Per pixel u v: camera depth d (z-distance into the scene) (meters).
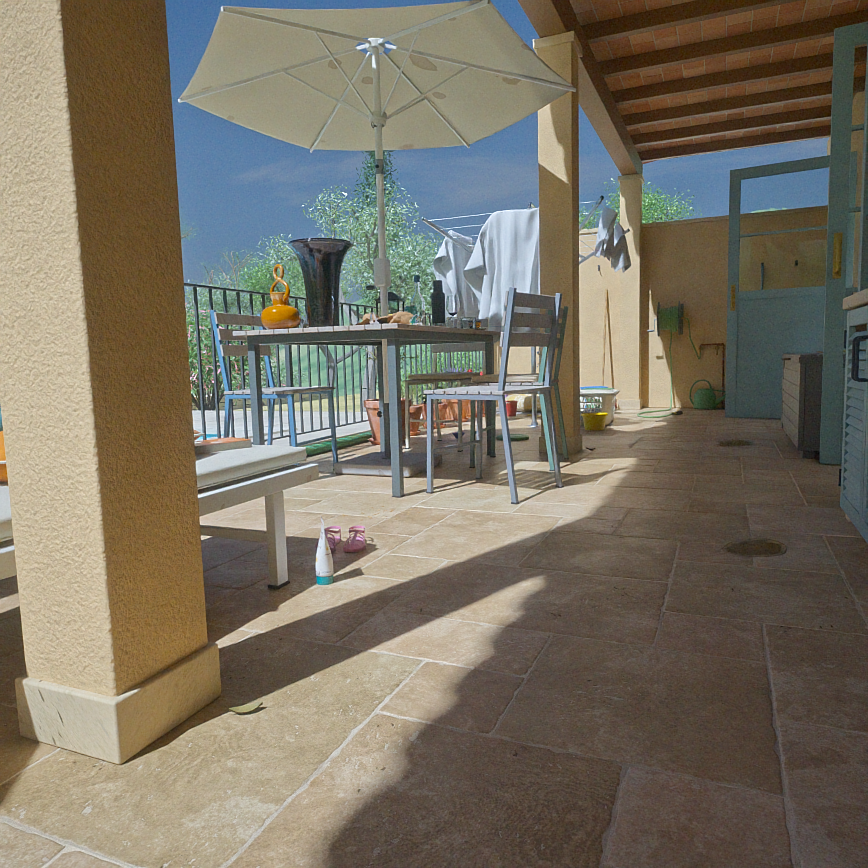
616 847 0.809
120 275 0.998
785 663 1.270
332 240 2.885
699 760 0.976
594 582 1.748
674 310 6.733
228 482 1.663
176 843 0.836
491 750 1.015
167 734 1.083
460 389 2.911
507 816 0.869
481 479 3.257
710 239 6.801
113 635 0.998
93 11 0.948
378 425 4.642
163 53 1.067
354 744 1.041
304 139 4.135
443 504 2.725
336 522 2.470
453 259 5.537
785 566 1.835
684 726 1.066
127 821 0.879
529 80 3.404
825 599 1.588
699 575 1.781
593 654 1.330
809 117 5.900
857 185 5.467
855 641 1.357
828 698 1.139
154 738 1.059
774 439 4.416
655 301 7.072
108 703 0.993
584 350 7.418
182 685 1.112
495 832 0.840
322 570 1.776
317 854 0.811
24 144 0.952
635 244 6.880
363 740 1.051
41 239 0.959
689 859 0.786
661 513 2.475
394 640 1.421
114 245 0.988
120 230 0.997
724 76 5.069
